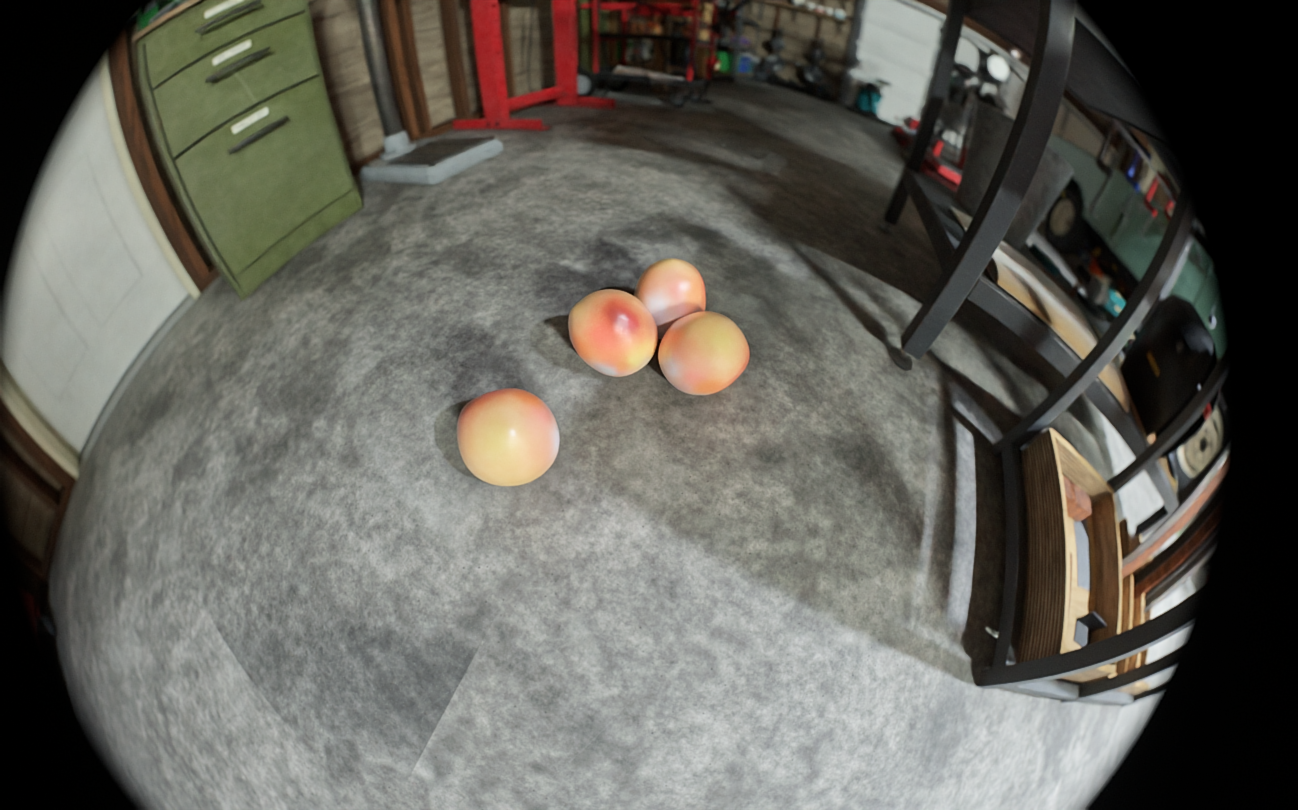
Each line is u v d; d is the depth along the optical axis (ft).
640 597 1.073
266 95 1.277
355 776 0.624
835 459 1.341
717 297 1.884
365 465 1.308
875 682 0.839
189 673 0.612
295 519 1.148
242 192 1.603
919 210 1.676
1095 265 5.853
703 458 1.351
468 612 1.026
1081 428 1.397
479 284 1.946
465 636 0.981
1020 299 0.951
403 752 0.723
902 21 6.265
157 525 0.978
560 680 0.920
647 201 2.554
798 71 11.508
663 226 2.319
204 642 0.739
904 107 9.683
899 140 6.269
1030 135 0.472
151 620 0.661
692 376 1.286
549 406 1.478
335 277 2.106
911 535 1.135
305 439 1.365
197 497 1.129
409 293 1.928
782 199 2.761
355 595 1.015
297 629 0.902
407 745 0.737
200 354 1.752
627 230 2.275
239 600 0.905
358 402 1.485
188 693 0.546
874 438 1.394
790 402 1.499
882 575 1.060
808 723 0.797
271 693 0.723
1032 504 0.948
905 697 0.780
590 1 4.039
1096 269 5.860
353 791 0.582
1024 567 0.836
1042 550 0.774
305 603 0.965
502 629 1.003
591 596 1.074
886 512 1.200
